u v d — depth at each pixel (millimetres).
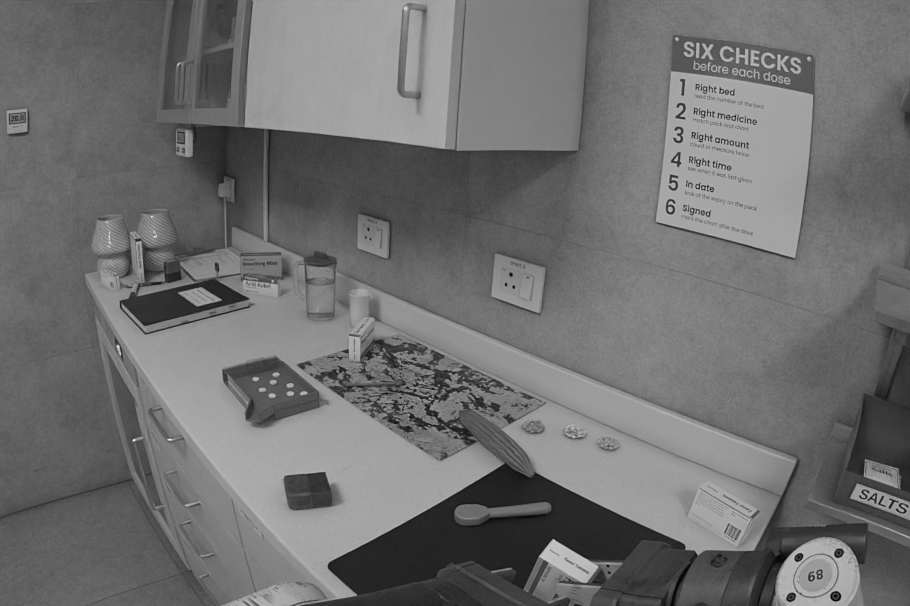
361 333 1145
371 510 722
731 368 811
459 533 689
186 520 1112
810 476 719
